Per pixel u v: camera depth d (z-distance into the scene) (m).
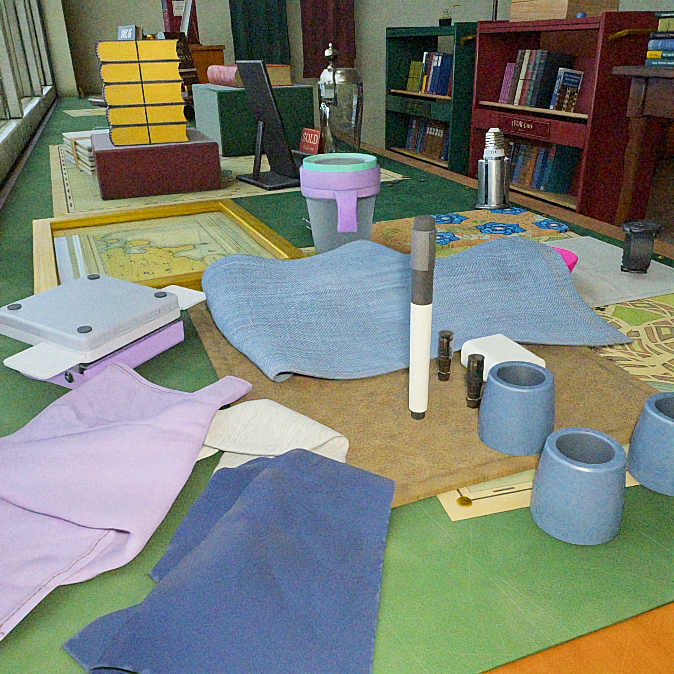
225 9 3.754
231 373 0.474
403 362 0.472
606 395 0.432
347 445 0.379
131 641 0.251
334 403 0.431
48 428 0.401
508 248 0.597
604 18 2.307
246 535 0.292
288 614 0.272
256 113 1.119
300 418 0.386
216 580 0.272
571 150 2.944
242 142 1.418
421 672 0.250
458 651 0.258
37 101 2.302
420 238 0.355
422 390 0.397
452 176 1.172
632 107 2.024
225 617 0.264
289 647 0.260
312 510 0.323
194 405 0.387
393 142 4.262
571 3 2.546
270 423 0.385
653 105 1.958
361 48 4.111
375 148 1.503
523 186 3.072
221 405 0.397
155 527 0.317
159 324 0.501
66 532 0.322
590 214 2.627
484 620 0.272
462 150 3.510
